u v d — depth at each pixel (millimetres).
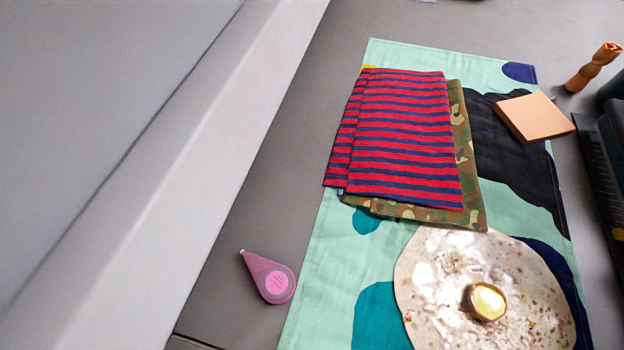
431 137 386
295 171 375
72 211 147
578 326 281
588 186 368
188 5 194
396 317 283
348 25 557
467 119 397
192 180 184
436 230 328
